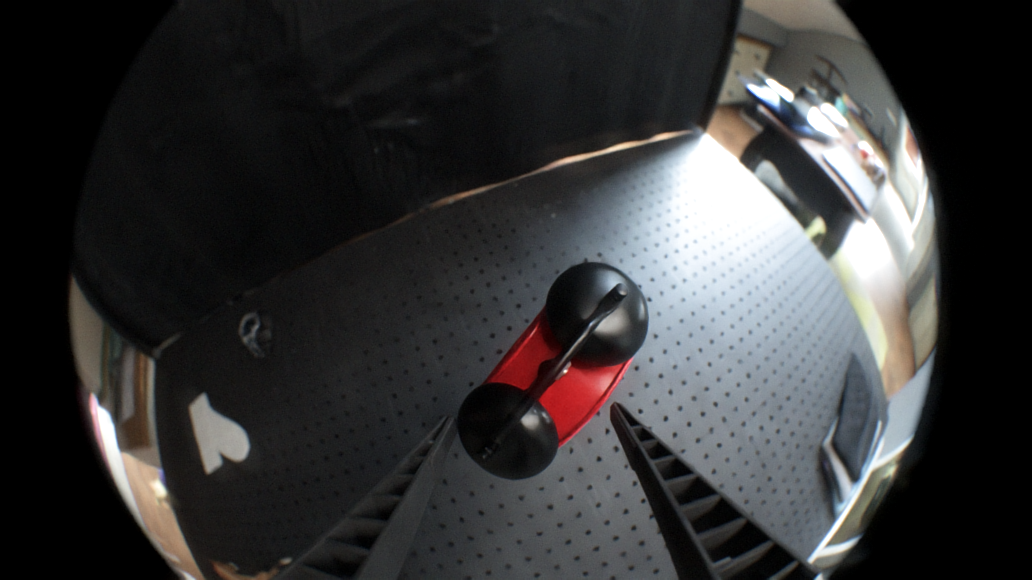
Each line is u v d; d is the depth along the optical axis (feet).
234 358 1.378
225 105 0.790
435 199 1.802
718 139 6.129
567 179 1.856
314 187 1.360
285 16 0.657
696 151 1.988
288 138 1.096
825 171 1.680
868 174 1.684
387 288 1.542
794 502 0.787
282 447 1.136
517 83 1.350
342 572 0.174
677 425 1.110
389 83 1.132
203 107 0.720
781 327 1.259
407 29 0.967
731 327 1.319
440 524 0.985
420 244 1.670
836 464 0.743
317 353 1.379
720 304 1.365
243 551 0.798
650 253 1.544
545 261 1.559
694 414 1.122
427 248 1.652
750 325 1.290
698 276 1.455
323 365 1.346
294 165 1.212
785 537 0.693
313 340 1.416
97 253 0.557
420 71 1.150
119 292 0.883
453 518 0.997
